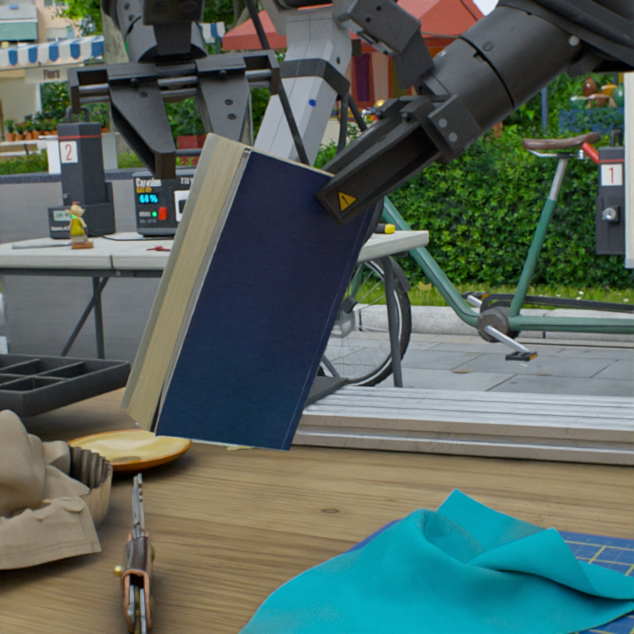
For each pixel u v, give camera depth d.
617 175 3.730
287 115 1.093
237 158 0.702
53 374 1.175
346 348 5.773
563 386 4.704
